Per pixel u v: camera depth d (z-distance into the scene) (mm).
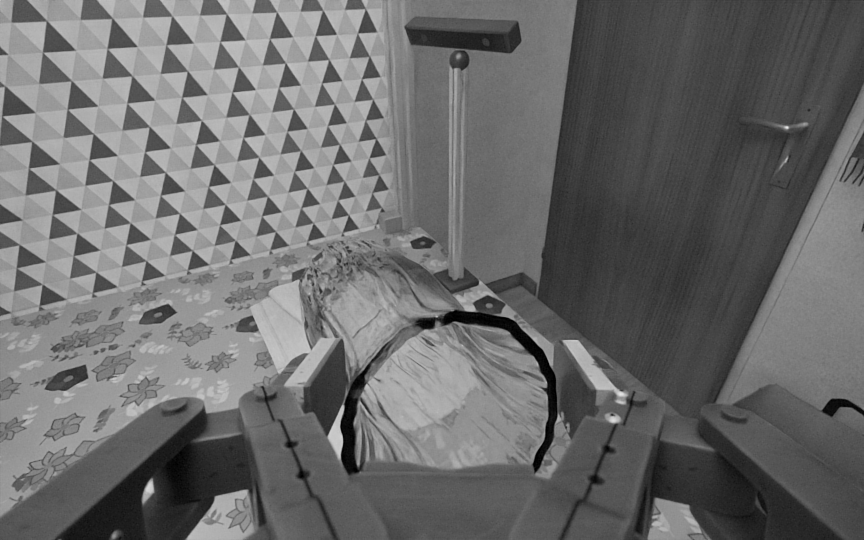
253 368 623
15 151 633
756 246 1246
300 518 57
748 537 88
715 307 1403
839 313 1130
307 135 814
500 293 2301
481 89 1725
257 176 806
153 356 646
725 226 1309
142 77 662
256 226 848
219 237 824
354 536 54
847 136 1021
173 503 97
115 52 635
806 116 1063
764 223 1212
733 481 92
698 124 1301
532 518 57
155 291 784
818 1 994
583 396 114
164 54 662
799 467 78
